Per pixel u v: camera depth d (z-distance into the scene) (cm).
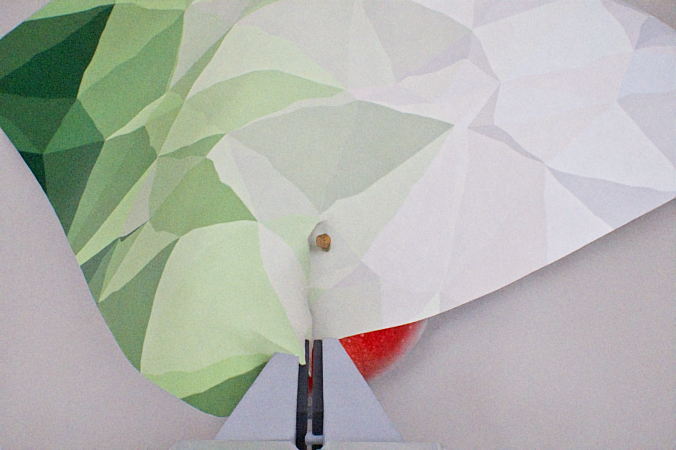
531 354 25.2
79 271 26.0
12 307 25.7
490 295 25.7
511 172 21.2
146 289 17.7
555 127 21.8
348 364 14.3
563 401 24.9
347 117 19.7
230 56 22.0
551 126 21.8
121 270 19.4
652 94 22.1
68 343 25.4
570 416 24.8
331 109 19.7
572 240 21.0
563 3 23.1
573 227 21.1
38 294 25.8
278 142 18.6
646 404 24.8
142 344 17.2
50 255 26.1
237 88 20.4
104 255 20.8
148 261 18.2
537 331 25.4
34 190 26.6
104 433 24.8
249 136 18.8
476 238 20.3
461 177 20.6
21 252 26.1
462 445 24.6
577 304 25.6
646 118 21.9
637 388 25.0
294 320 15.7
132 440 24.7
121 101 25.3
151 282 17.6
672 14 28.0
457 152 20.8
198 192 18.0
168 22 26.0
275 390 13.0
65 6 28.0
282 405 12.4
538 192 21.2
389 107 20.4
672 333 25.4
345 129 19.4
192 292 16.0
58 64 27.2
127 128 24.3
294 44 21.1
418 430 24.7
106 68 26.5
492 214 20.6
